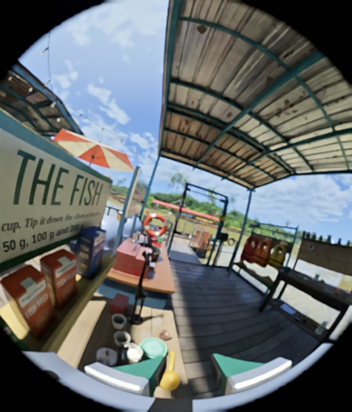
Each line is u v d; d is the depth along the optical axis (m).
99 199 0.394
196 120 1.814
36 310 0.057
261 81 0.650
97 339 0.221
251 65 0.519
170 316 0.499
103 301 0.454
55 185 0.170
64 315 0.117
